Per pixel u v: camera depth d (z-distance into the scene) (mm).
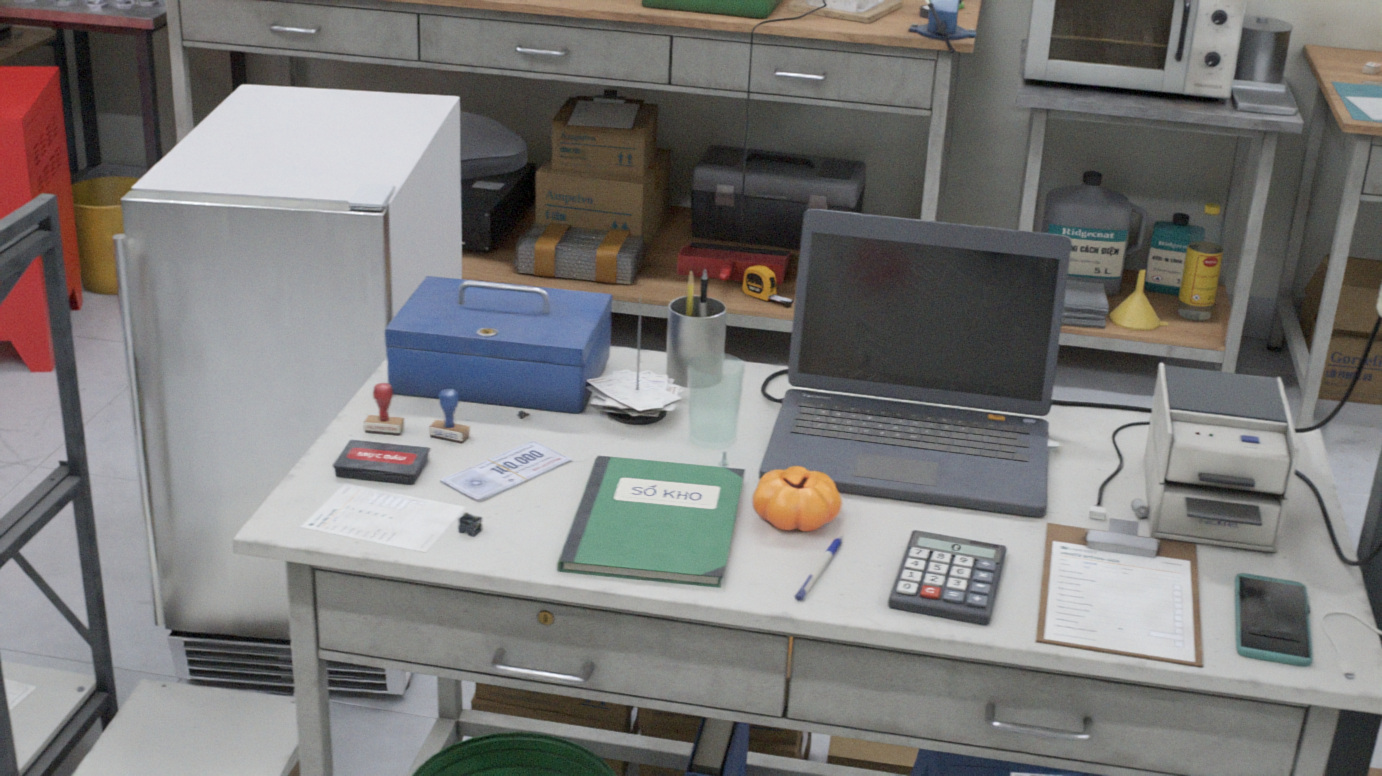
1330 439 3905
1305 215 4180
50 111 3944
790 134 4414
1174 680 1736
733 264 4017
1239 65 3931
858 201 4248
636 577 1840
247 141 2744
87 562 2602
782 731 2617
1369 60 3973
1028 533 1963
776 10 3707
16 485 3463
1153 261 4187
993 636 1772
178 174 2592
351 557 1859
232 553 2733
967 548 1895
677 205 4549
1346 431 3945
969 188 4386
